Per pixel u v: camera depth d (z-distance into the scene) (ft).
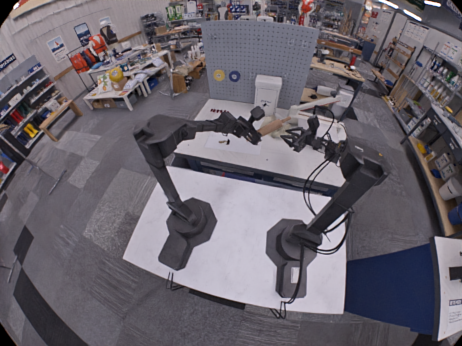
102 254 4.192
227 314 3.442
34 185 5.741
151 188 5.623
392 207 4.872
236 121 1.659
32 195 5.372
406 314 1.398
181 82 8.824
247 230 1.947
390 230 4.389
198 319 3.352
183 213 1.480
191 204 1.869
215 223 1.975
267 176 2.795
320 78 10.927
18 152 3.602
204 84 10.069
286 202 2.144
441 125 4.014
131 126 7.816
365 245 4.226
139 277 3.905
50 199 5.282
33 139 7.632
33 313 2.431
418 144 5.722
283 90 2.975
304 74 2.565
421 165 5.233
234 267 1.702
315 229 1.252
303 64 2.416
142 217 2.041
